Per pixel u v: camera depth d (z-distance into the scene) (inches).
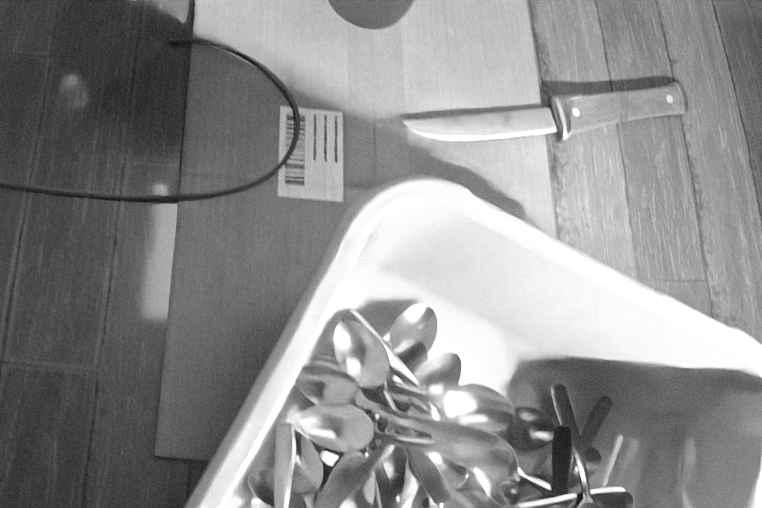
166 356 22.24
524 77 26.57
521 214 24.16
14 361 22.31
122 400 21.78
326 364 20.49
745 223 23.84
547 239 17.95
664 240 23.70
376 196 18.62
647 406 20.03
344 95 26.29
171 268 23.69
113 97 26.46
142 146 25.62
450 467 19.92
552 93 26.44
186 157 25.26
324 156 25.24
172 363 22.14
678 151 25.25
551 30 27.68
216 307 22.94
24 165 25.30
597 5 28.21
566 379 21.10
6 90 26.59
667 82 26.59
